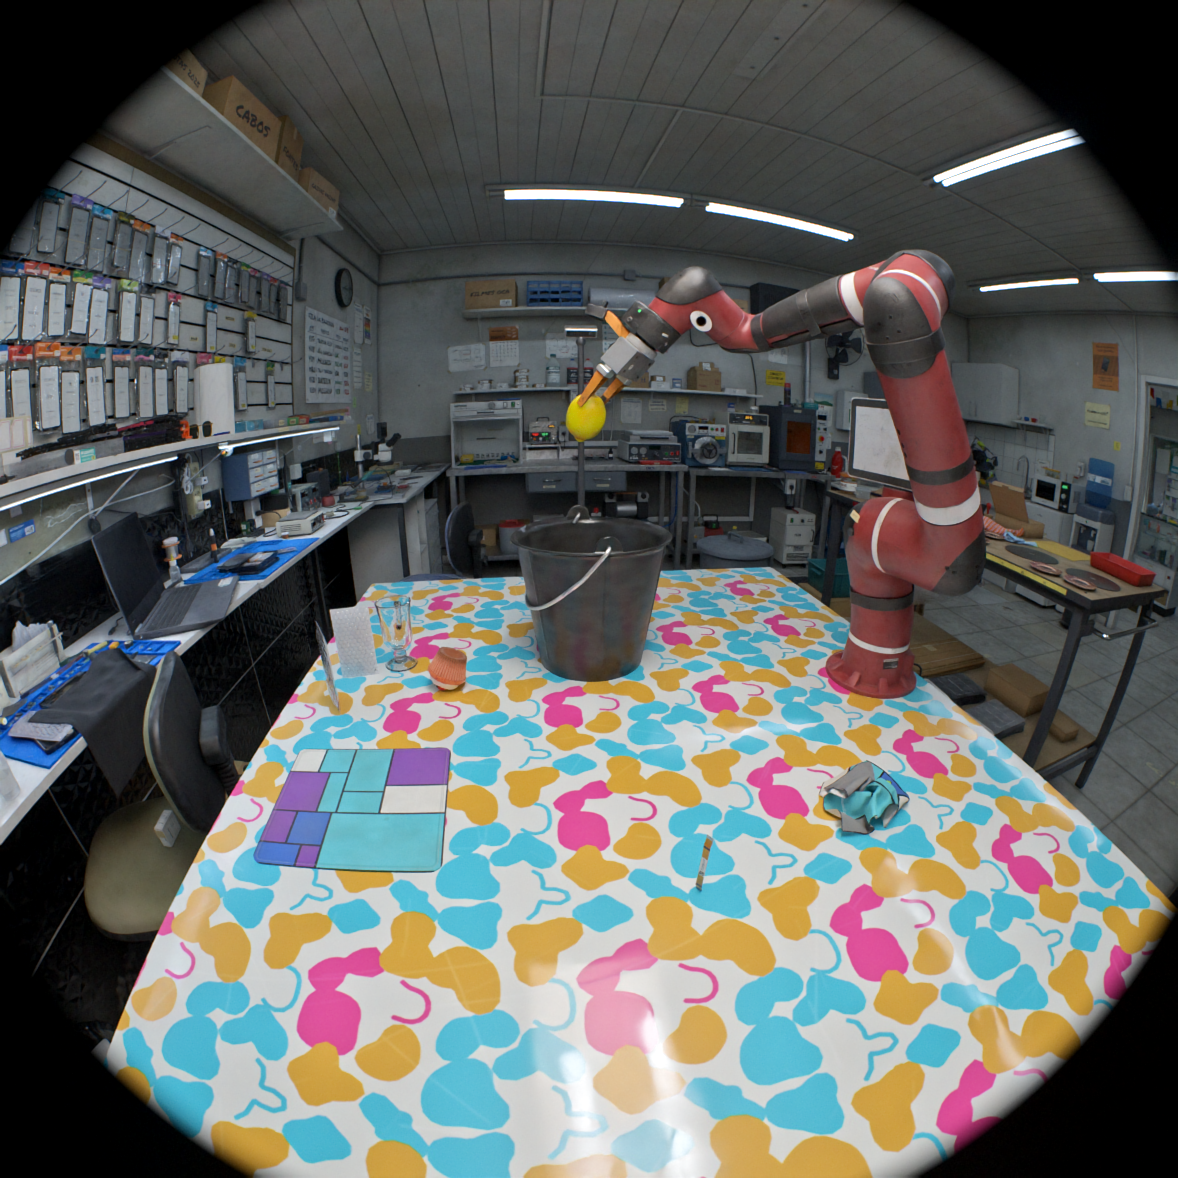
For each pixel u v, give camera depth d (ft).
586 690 3.207
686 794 2.281
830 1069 0.937
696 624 4.153
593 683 3.289
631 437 12.308
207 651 5.010
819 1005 1.175
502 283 11.282
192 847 2.441
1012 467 12.721
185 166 2.961
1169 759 4.172
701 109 5.014
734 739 2.676
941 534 2.071
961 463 1.813
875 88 3.486
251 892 1.547
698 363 13.303
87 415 2.747
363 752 2.523
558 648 3.255
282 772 2.299
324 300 8.197
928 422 1.761
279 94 3.506
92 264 2.278
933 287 1.553
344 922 1.513
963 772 2.164
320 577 8.513
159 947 1.148
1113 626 9.008
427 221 9.547
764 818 2.086
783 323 2.509
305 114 4.186
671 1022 1.202
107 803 2.871
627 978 1.377
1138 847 3.099
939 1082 0.758
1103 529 8.675
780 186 7.358
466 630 4.059
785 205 8.225
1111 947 0.882
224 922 1.370
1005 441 12.855
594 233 11.184
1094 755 4.256
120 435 2.383
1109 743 5.069
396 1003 1.226
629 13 2.956
